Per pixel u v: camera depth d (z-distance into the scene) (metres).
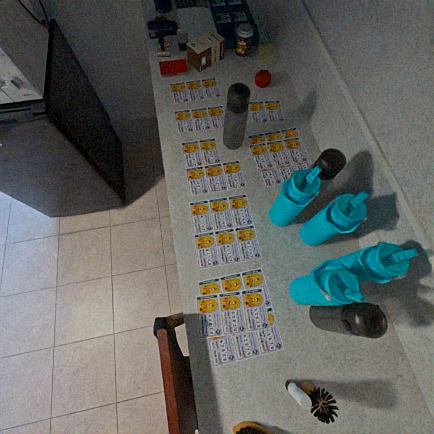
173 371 0.552
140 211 1.621
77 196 1.341
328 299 0.458
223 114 0.904
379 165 0.603
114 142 1.586
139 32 1.269
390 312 0.655
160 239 1.554
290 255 0.714
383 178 0.598
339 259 0.638
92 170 1.167
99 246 1.529
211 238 0.728
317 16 0.741
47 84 0.890
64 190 1.259
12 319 1.366
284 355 0.619
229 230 0.738
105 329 1.358
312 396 0.513
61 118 0.934
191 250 0.713
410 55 0.477
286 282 0.686
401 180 0.548
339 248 0.725
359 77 0.618
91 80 1.464
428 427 0.571
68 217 1.595
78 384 1.261
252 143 0.858
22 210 1.606
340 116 0.717
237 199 0.776
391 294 0.640
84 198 1.378
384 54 0.534
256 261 0.706
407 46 0.480
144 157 1.777
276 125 0.890
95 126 1.288
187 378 0.649
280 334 0.637
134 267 1.486
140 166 1.749
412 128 0.500
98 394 1.247
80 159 1.073
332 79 0.724
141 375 1.281
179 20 1.079
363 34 0.581
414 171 0.513
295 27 0.876
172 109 0.908
